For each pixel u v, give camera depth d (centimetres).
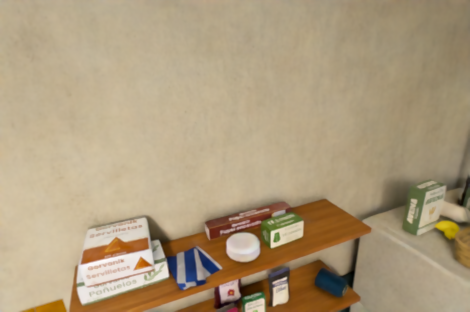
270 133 96.3
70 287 86.3
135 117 78.1
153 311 101.2
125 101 75.8
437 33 111.5
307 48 91.6
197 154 88.6
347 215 103.1
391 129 118.6
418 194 98.0
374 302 115.8
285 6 84.3
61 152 73.7
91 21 67.2
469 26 117.2
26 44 63.9
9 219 73.9
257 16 82.1
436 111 126.2
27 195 73.7
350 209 124.6
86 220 81.8
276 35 86.2
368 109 110.1
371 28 98.7
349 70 100.7
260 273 115.7
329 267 132.0
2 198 71.7
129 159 81.0
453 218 107.8
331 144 108.4
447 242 97.8
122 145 79.1
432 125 128.3
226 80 84.7
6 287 79.0
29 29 63.3
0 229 73.8
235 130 91.0
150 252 69.3
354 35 96.9
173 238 94.8
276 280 101.3
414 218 101.1
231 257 83.4
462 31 116.5
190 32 76.5
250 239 86.0
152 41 73.7
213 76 82.8
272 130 96.3
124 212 85.4
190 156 87.9
